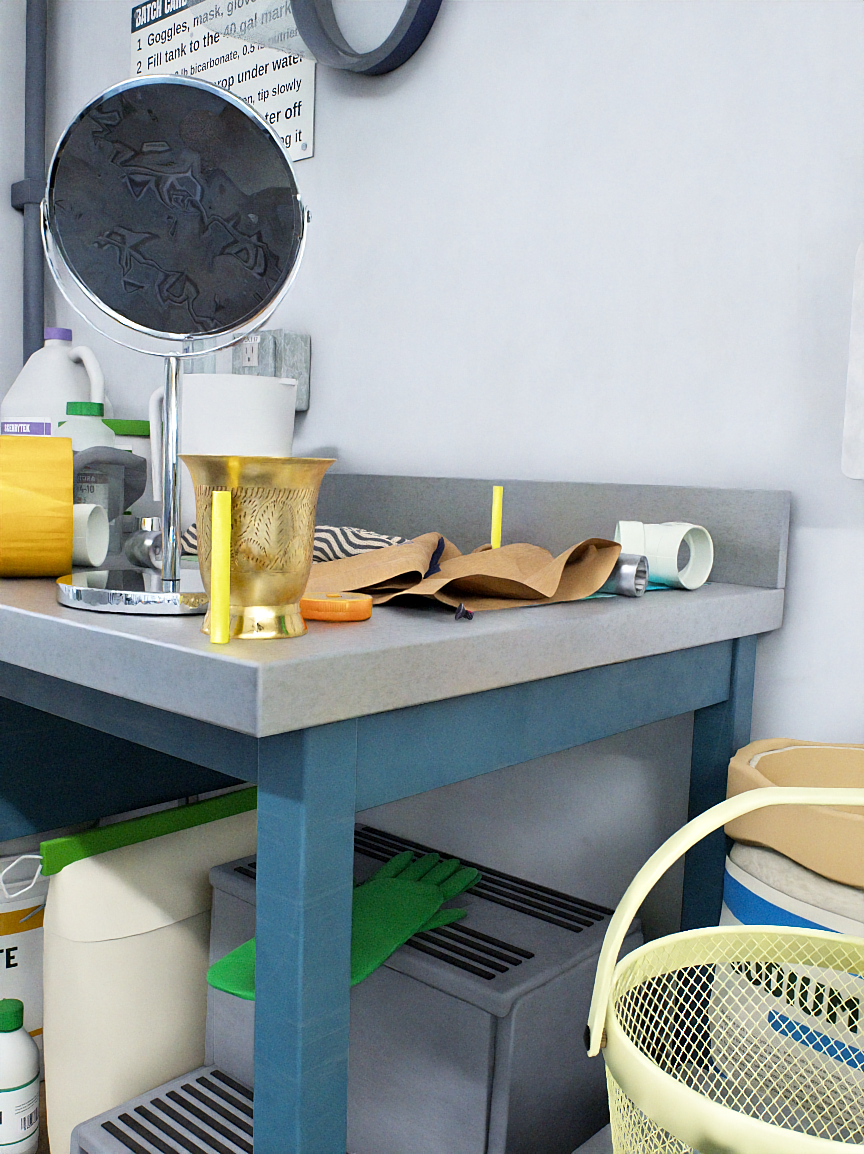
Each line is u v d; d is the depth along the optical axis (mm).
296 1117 582
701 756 969
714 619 878
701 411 1040
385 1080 925
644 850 1109
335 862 584
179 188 704
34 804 1185
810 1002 749
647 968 654
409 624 667
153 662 578
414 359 1286
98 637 614
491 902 1017
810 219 958
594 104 1101
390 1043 918
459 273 1233
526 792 1208
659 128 1053
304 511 593
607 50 1087
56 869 1074
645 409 1081
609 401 1109
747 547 986
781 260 978
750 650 959
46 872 1065
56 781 1203
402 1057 909
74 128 685
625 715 813
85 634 623
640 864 1113
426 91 1251
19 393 1536
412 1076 902
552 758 1181
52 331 1562
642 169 1068
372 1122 939
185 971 1126
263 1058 598
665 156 1050
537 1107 876
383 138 1301
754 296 998
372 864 1106
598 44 1093
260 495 575
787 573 991
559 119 1130
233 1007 1066
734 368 1015
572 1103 917
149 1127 983
